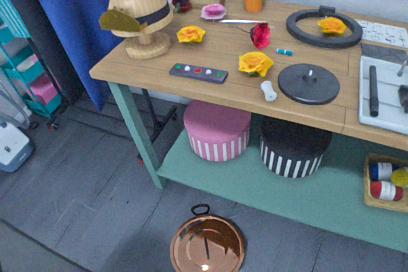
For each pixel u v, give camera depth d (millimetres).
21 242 447
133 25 668
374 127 537
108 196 1366
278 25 868
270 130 1106
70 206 1342
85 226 1259
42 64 1507
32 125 1819
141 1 664
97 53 1030
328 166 1158
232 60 747
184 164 1249
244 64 659
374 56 702
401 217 953
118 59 819
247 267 1068
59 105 1936
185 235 1068
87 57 927
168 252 1145
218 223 1091
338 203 1036
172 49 821
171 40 862
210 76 686
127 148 1575
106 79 787
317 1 961
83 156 1568
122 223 1257
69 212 1318
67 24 804
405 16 846
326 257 1052
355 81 642
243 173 1184
